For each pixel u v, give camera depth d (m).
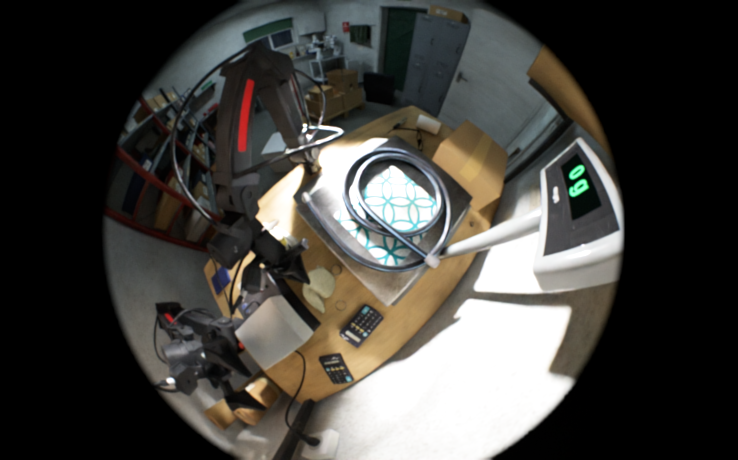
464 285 0.367
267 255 0.239
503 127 0.845
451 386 0.124
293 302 0.319
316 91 1.262
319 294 0.338
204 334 0.187
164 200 0.368
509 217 0.357
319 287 0.337
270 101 0.188
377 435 0.084
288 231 0.425
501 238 0.148
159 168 0.400
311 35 1.214
